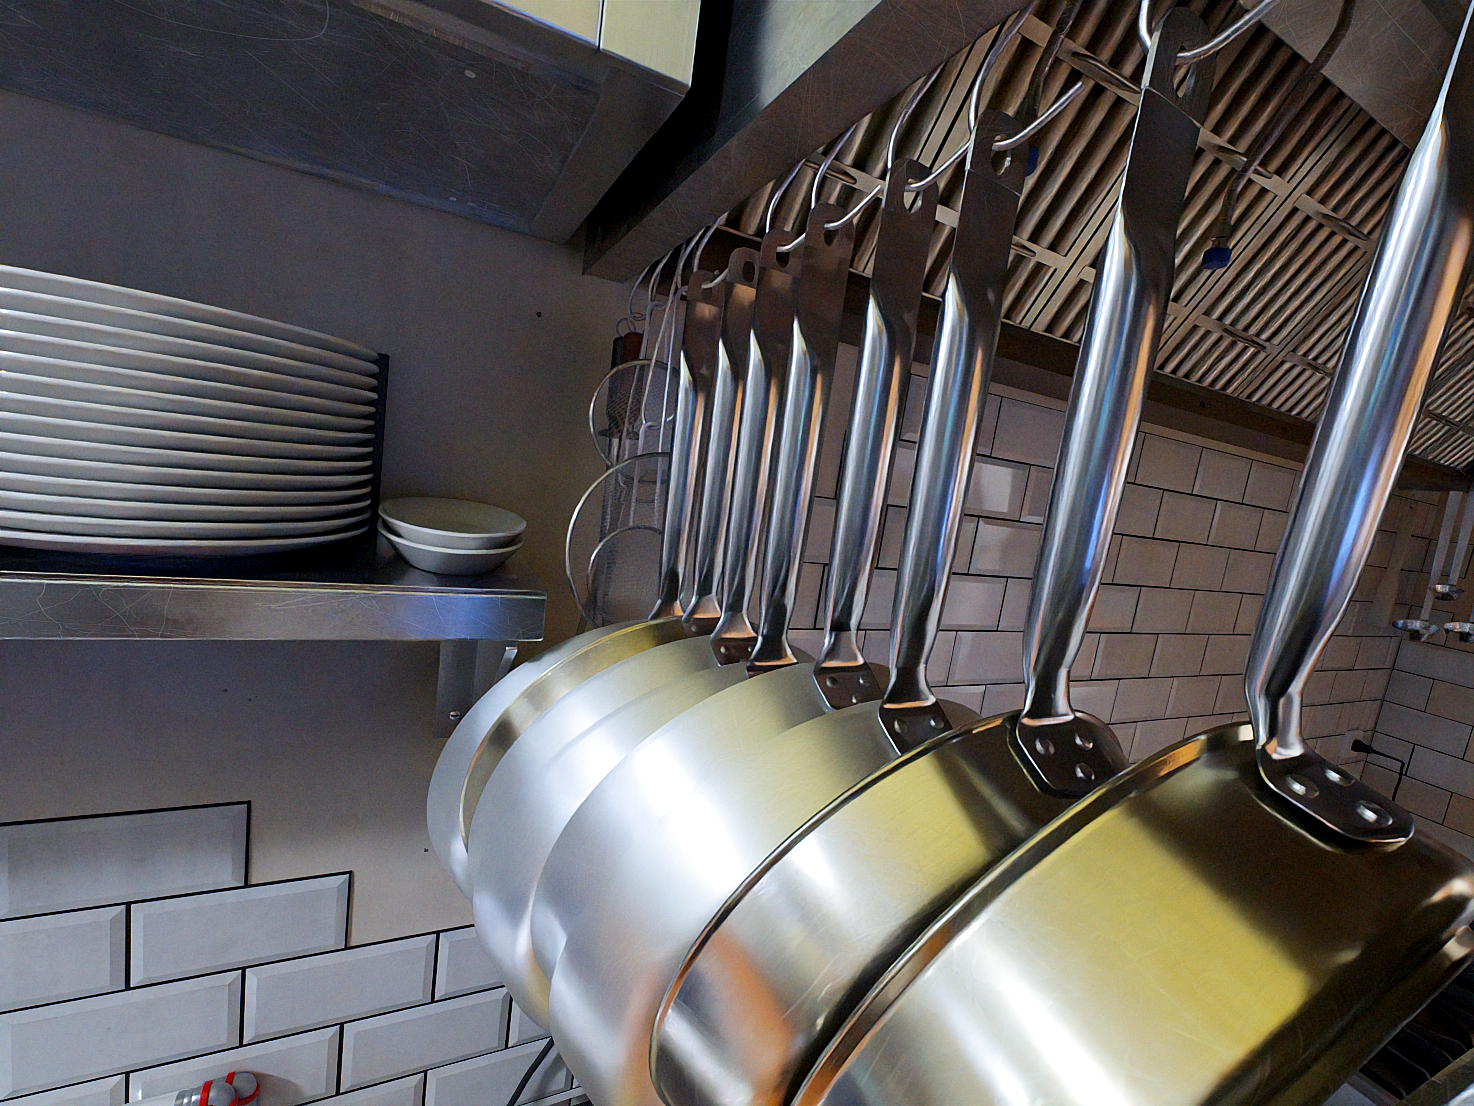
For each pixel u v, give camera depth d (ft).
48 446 1.192
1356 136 2.790
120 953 2.216
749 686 1.049
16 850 2.036
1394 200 0.473
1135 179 0.657
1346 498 0.496
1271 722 0.531
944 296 0.869
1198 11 2.205
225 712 2.234
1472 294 3.782
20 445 1.188
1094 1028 0.412
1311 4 2.270
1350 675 6.128
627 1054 0.813
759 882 0.664
